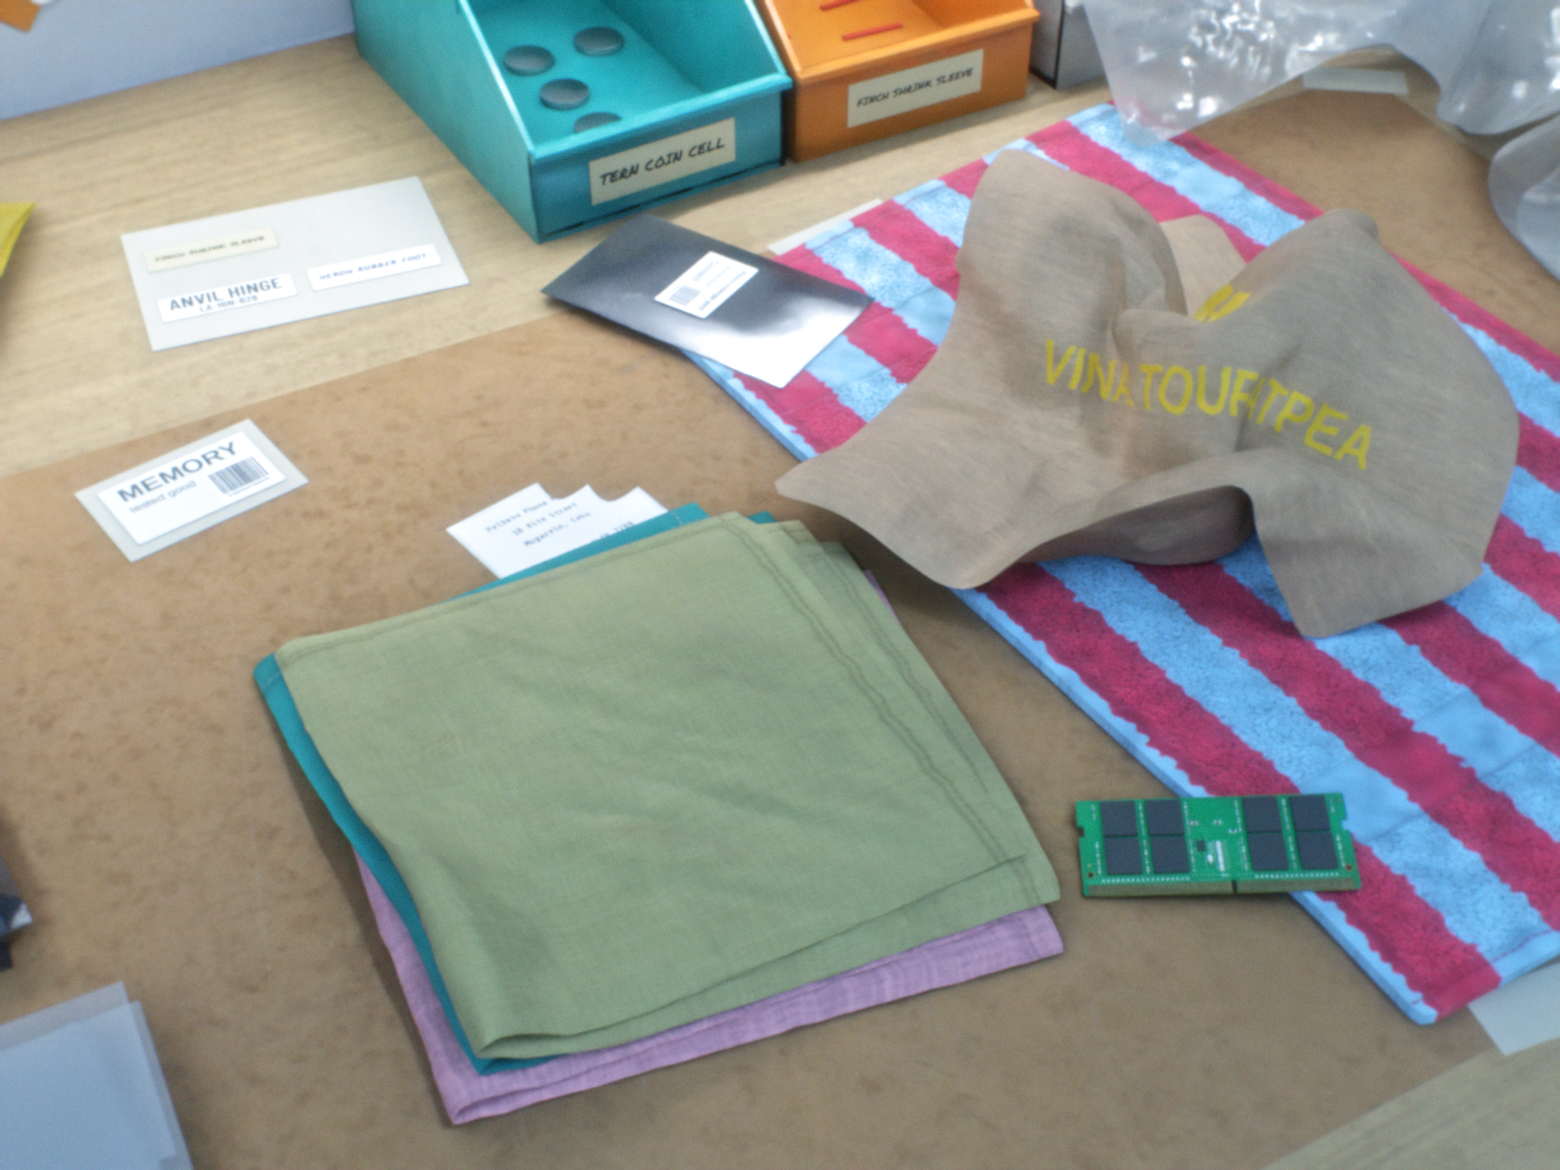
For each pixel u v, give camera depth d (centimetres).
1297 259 61.6
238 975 49.8
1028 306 64.5
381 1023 48.8
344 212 74.5
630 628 56.8
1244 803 52.9
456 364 67.9
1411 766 54.4
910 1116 47.0
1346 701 56.2
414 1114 47.0
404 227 73.8
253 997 49.3
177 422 65.6
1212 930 50.9
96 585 60.0
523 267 72.1
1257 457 54.8
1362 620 57.5
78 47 79.7
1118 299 64.0
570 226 73.3
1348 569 56.6
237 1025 48.8
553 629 56.9
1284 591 56.9
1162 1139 46.6
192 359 68.0
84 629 58.6
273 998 49.3
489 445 64.8
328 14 84.1
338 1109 47.1
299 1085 47.5
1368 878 51.6
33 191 75.5
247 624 58.8
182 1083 47.6
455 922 47.5
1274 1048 48.4
